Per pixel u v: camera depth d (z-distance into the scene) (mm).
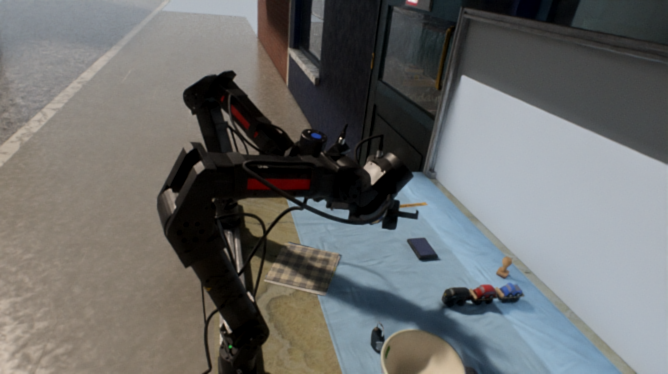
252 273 1004
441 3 1779
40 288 1975
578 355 873
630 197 842
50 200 2655
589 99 924
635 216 834
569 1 1256
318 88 3995
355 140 2973
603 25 1149
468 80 1363
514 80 1153
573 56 960
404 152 2217
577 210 969
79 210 2587
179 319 1890
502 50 1195
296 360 794
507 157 1196
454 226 1293
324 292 965
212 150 1012
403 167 655
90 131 3707
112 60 6137
